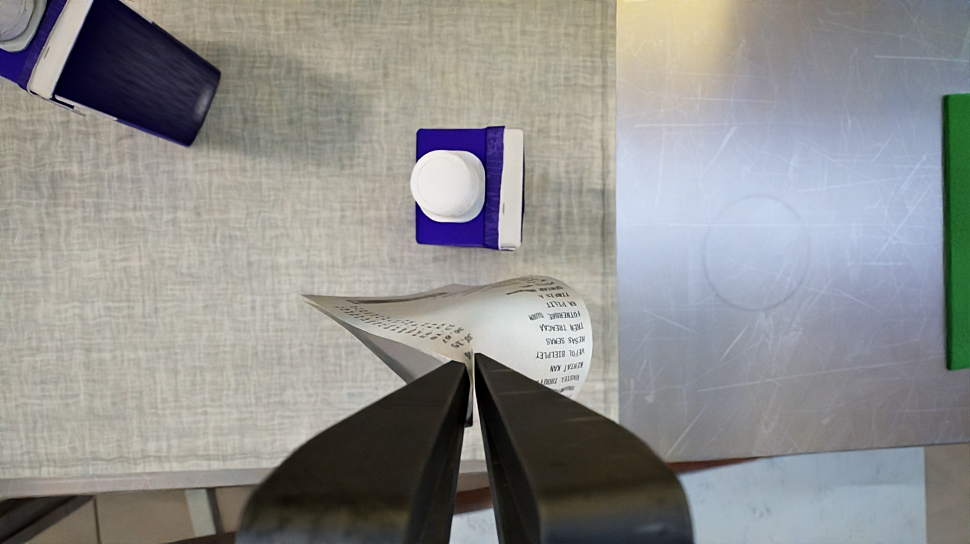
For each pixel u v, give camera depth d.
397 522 0.068
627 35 0.342
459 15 0.326
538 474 0.077
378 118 0.326
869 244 0.382
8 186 0.301
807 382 0.387
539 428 0.093
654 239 0.360
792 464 0.506
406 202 0.334
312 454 0.080
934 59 0.374
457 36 0.327
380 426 0.092
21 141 0.299
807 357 0.385
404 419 0.096
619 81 0.345
